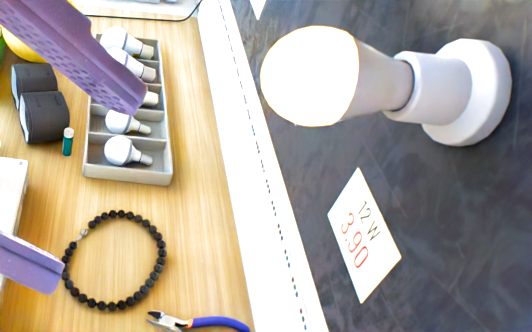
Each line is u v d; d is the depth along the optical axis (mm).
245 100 718
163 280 634
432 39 338
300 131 524
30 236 674
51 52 160
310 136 500
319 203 465
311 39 288
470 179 291
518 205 258
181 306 609
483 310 271
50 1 150
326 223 448
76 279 629
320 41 285
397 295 342
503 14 282
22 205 696
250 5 744
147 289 612
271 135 602
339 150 441
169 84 945
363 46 289
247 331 582
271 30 644
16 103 873
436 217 314
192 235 689
